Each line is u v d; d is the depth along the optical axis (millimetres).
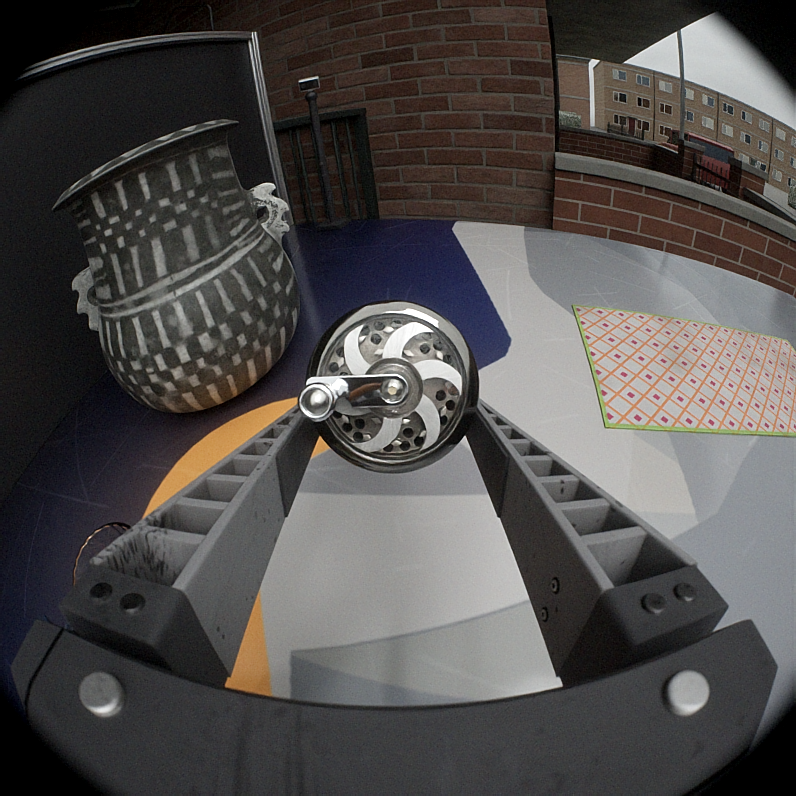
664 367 356
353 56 994
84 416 409
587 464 287
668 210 929
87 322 435
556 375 369
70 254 371
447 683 182
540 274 534
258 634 212
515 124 1034
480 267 563
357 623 218
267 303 324
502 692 172
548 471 97
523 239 645
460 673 186
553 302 472
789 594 146
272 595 234
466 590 228
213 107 527
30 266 307
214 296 283
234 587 64
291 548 262
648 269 542
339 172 1166
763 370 330
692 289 489
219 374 311
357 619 220
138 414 396
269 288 325
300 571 248
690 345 380
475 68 921
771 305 450
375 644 206
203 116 516
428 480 297
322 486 302
